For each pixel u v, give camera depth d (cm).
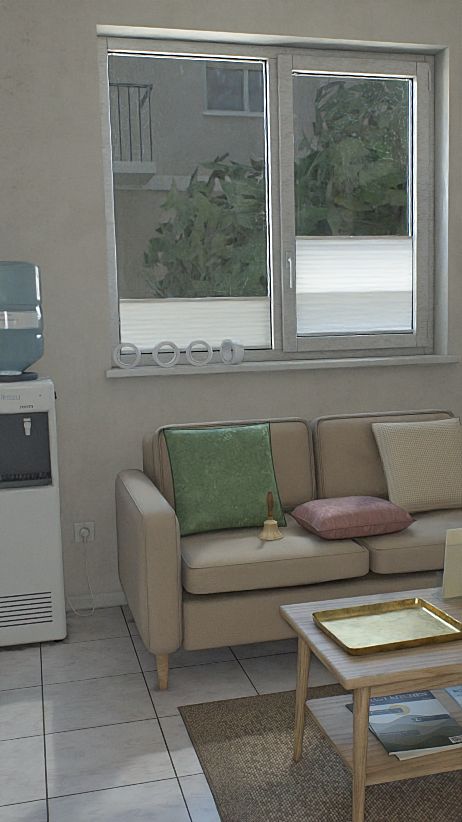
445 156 361.1
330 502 283.9
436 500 304.9
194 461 288.0
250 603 262.3
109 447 335.8
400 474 305.3
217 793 205.1
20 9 309.0
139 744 230.3
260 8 331.1
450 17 351.6
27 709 252.6
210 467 287.7
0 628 296.2
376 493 320.9
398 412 329.0
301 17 335.7
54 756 225.2
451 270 364.9
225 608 260.4
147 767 218.5
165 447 302.9
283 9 333.5
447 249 363.8
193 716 244.6
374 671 175.4
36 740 233.9
